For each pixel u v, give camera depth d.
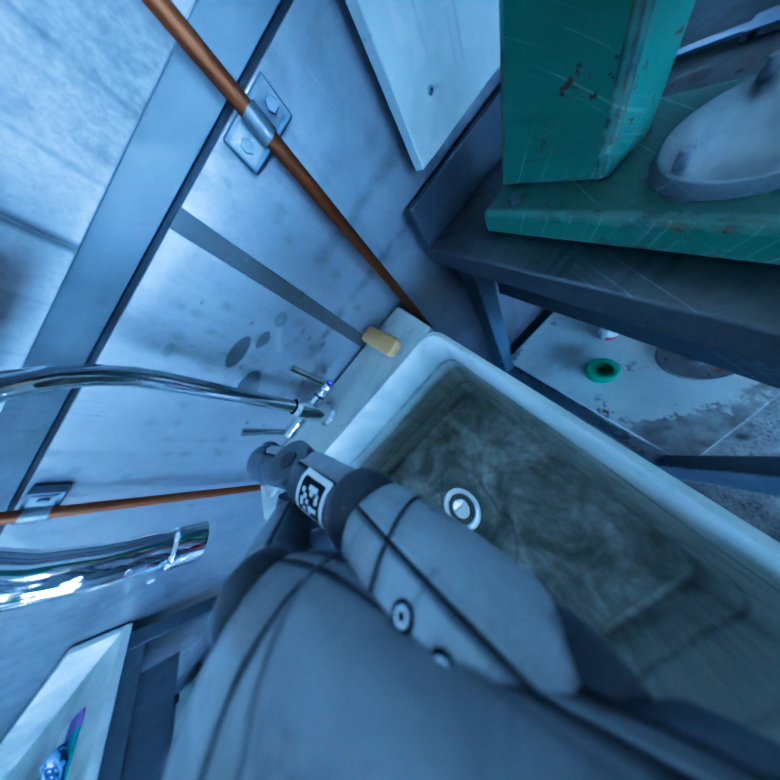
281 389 0.399
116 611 0.528
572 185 0.212
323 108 0.219
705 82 0.204
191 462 0.387
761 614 0.216
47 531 0.321
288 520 0.063
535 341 0.832
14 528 0.295
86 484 0.312
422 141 0.256
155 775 0.486
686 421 0.551
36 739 0.668
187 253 0.228
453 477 0.523
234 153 0.205
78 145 0.162
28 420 0.237
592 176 0.196
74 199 0.175
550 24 0.144
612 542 0.346
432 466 0.563
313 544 0.088
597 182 0.198
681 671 0.230
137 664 0.552
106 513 0.356
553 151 0.200
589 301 0.215
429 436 0.597
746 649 0.209
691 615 0.262
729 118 0.146
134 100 0.164
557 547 0.380
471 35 0.223
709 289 0.155
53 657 0.502
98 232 0.189
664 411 0.579
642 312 0.185
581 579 0.352
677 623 0.266
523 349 0.848
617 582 0.330
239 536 0.632
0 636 0.388
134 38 0.151
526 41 0.157
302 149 0.228
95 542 0.378
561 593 0.359
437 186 0.306
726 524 0.142
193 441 0.364
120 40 0.149
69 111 0.153
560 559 0.373
